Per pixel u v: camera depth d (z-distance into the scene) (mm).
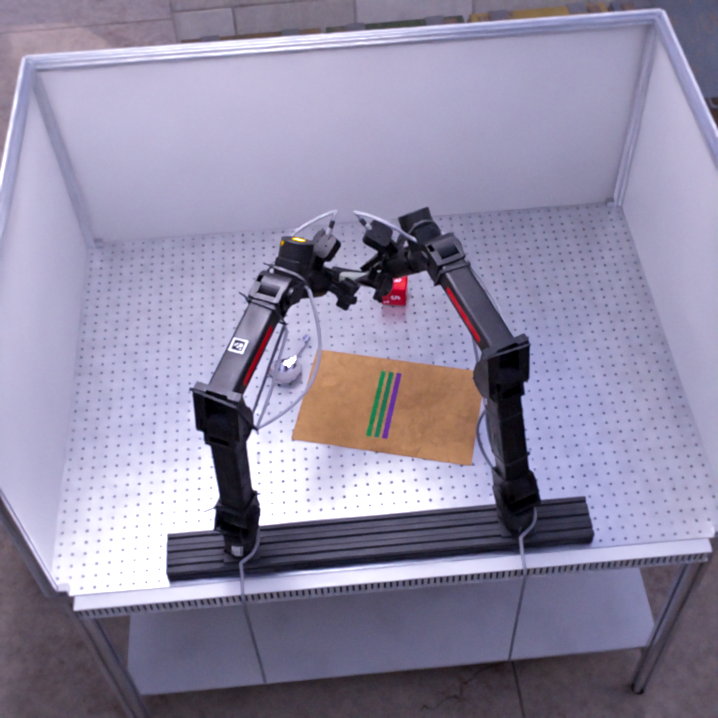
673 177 2288
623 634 2680
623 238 2632
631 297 2511
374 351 2429
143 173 2504
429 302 2517
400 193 2626
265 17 3484
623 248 2611
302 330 2473
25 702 2848
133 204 2578
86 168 2478
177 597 2064
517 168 2595
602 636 2678
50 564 2098
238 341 1803
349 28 3426
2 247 1900
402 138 2489
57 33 4742
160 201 2578
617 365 2386
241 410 1762
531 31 2265
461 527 2112
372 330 2468
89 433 2307
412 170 2570
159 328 2488
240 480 1903
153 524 2163
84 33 4737
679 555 2102
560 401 2328
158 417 2329
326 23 3528
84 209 2569
